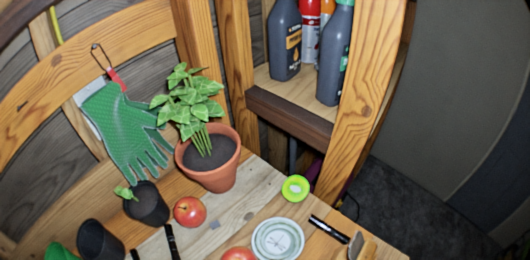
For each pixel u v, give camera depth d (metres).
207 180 0.338
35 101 0.156
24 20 0.074
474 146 0.669
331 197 0.449
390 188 1.235
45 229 0.203
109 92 0.244
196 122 0.285
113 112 0.258
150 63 0.407
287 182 0.394
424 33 0.694
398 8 0.146
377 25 0.180
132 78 0.389
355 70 0.242
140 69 0.394
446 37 0.587
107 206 0.352
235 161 0.350
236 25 0.359
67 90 0.205
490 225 0.528
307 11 0.453
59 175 0.302
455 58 0.600
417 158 1.129
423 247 0.824
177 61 0.461
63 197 0.251
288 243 0.327
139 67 0.390
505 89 0.332
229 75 0.478
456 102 0.710
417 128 1.037
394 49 0.181
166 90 0.478
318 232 0.343
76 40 0.182
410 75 0.913
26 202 0.205
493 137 0.505
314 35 0.501
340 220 0.354
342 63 0.330
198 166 0.355
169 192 0.429
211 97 0.375
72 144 0.318
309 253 0.314
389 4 0.151
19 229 0.164
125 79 0.376
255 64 0.680
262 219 0.376
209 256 0.321
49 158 0.268
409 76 0.922
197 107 0.275
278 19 0.375
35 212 0.234
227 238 0.349
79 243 0.234
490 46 0.338
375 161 1.433
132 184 0.334
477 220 0.686
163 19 0.285
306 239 0.336
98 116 0.231
